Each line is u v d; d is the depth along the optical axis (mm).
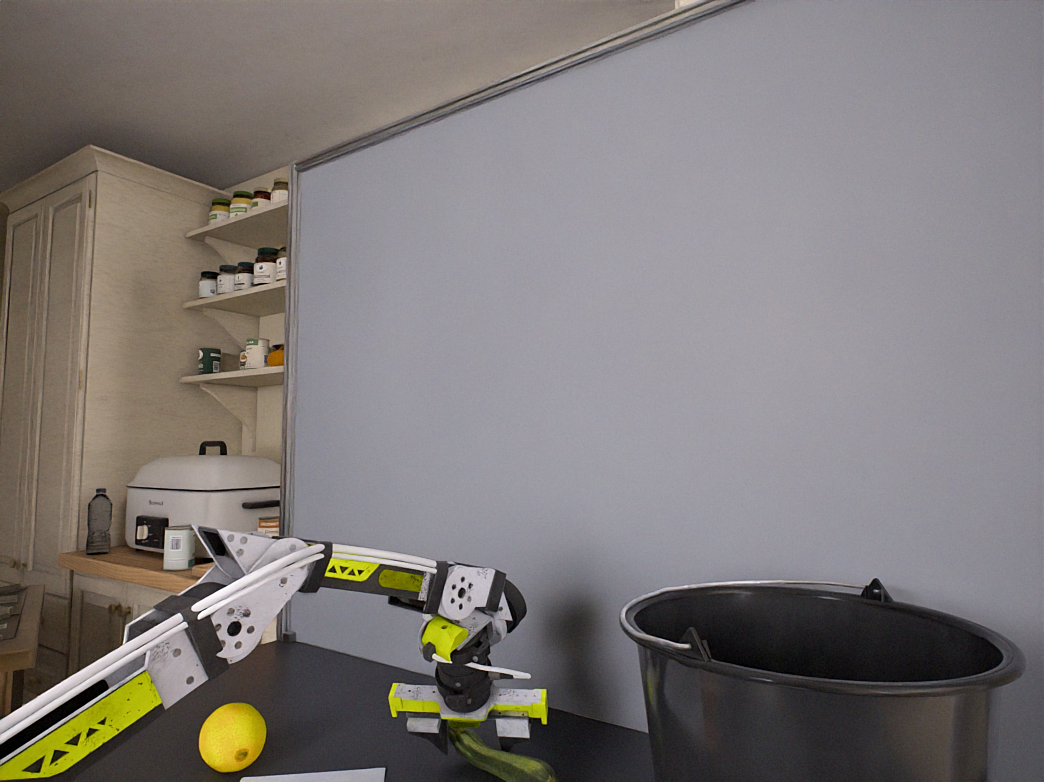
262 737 783
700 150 896
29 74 1934
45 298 2326
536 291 1035
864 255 771
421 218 1191
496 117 1107
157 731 892
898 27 768
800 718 453
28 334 2392
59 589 2100
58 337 2241
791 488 799
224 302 2328
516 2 1630
